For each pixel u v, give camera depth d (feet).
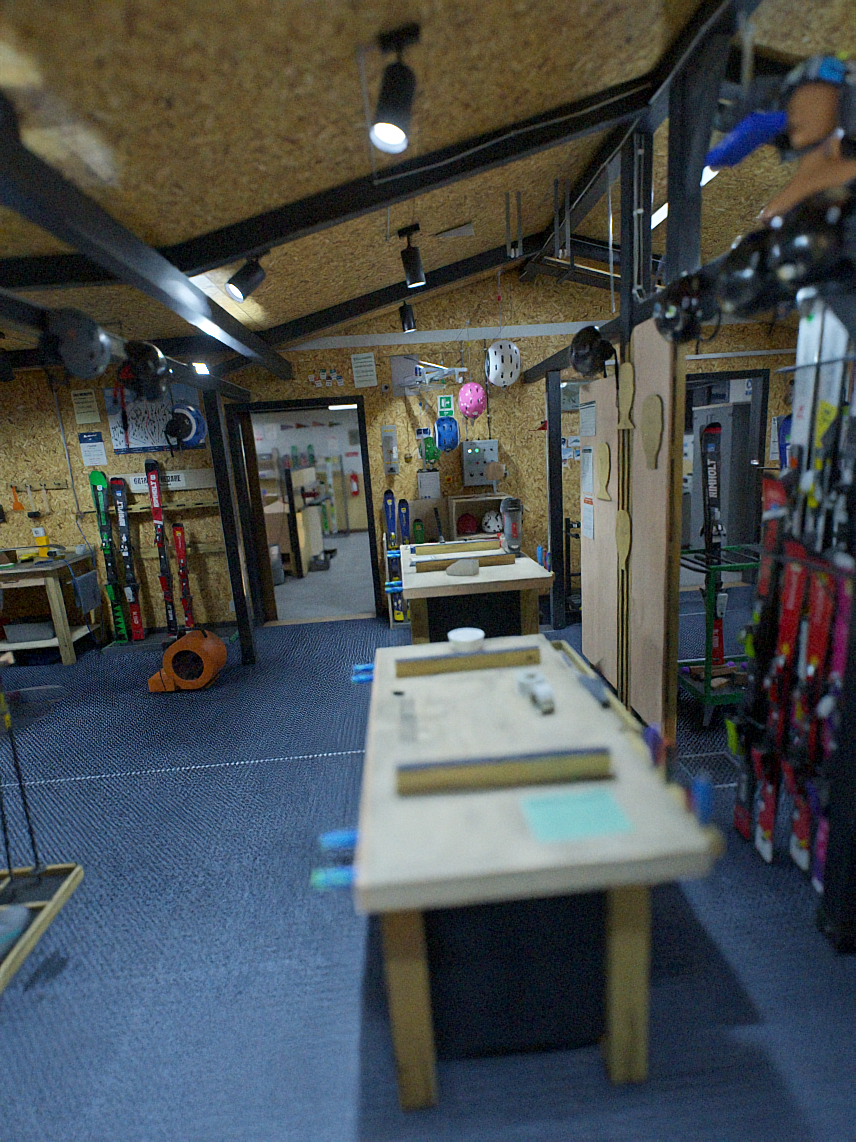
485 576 10.143
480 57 6.365
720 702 9.964
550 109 8.085
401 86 5.449
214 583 18.020
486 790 4.386
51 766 10.550
